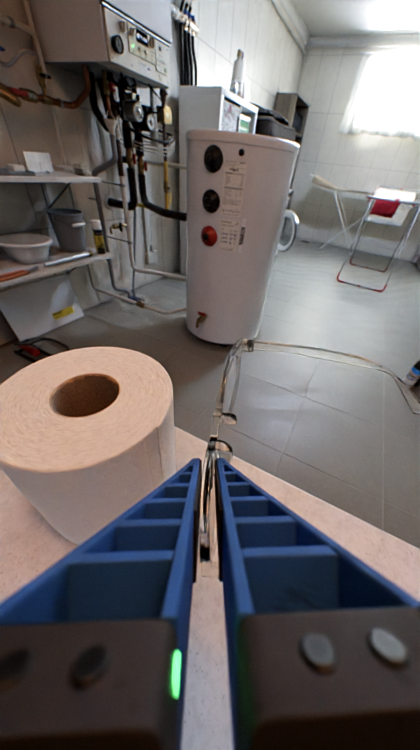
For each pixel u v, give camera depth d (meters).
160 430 0.152
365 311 2.641
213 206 1.287
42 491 0.133
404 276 3.812
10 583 0.172
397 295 3.123
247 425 1.327
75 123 1.557
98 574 0.051
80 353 0.192
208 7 2.094
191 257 1.563
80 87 1.513
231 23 2.376
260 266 1.526
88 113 1.600
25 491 0.141
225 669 0.152
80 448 0.132
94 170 1.643
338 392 1.602
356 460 1.227
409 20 3.081
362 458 1.239
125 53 1.236
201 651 0.157
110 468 0.134
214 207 1.293
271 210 1.345
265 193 1.272
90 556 0.053
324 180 4.213
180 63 2.033
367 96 3.754
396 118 3.732
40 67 1.229
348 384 1.675
